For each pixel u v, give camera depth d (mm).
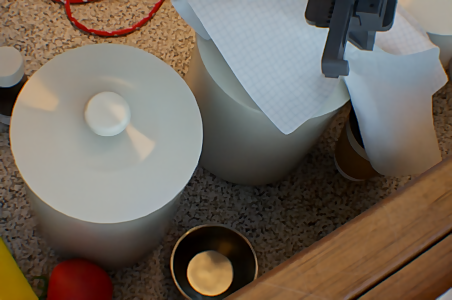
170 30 809
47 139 563
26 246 708
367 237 520
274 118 577
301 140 662
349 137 709
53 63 590
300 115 583
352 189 777
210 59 611
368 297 506
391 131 624
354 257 513
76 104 574
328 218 762
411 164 631
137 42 798
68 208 553
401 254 519
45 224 631
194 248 723
